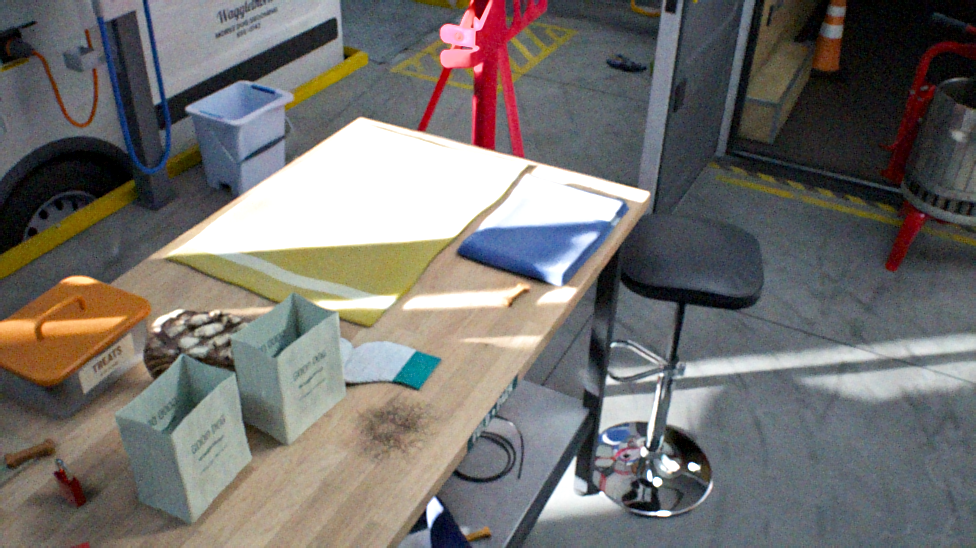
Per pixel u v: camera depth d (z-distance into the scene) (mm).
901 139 3153
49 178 3311
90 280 1338
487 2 2678
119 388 1275
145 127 3167
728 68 3454
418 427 1230
